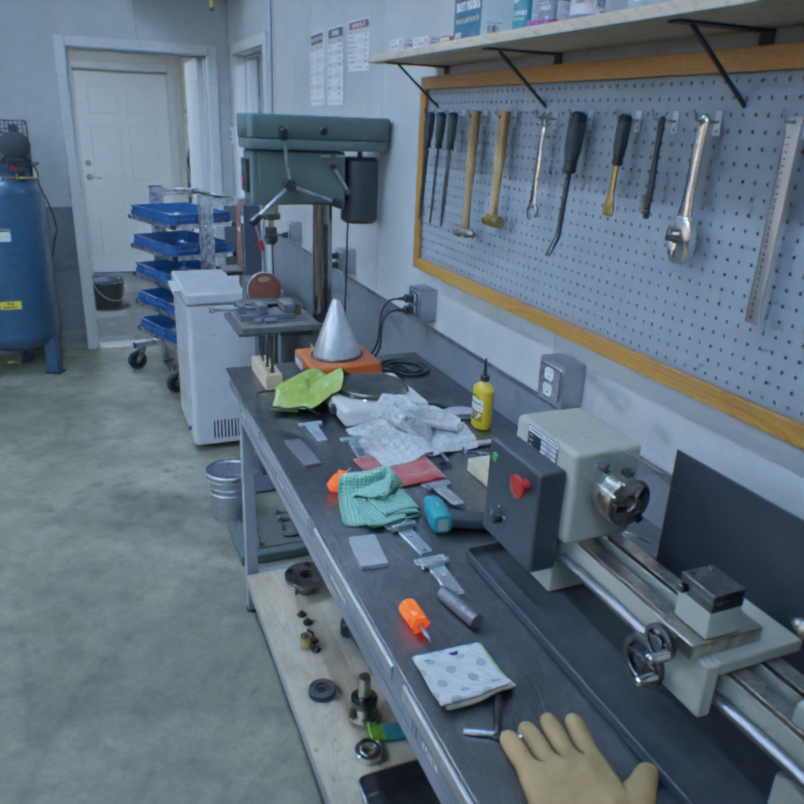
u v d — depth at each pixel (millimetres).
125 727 2114
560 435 1191
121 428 4100
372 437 1783
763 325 1192
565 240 1665
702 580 910
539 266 1773
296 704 2006
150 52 4954
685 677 926
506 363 2012
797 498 1193
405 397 1939
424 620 1158
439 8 2165
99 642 2447
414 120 2404
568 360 1707
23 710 2159
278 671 2185
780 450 1214
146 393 4623
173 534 3090
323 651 2209
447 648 1133
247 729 2123
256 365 2270
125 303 6771
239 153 5146
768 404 1198
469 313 2183
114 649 2418
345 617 1441
